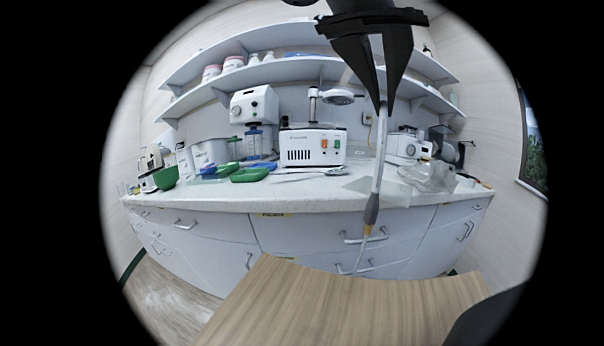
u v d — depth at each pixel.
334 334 0.076
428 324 0.057
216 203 0.183
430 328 0.051
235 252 0.276
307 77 0.521
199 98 0.391
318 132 0.356
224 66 0.308
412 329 0.061
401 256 0.348
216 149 0.461
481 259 0.353
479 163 0.451
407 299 0.102
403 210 0.263
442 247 0.397
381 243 0.300
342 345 0.063
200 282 0.397
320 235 0.266
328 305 0.111
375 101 0.084
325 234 0.266
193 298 0.404
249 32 0.196
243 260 0.291
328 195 0.205
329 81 0.572
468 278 0.084
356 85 0.589
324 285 0.138
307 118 0.658
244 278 0.131
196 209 0.182
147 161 0.279
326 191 0.221
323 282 0.142
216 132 0.604
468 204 0.309
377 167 0.092
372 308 0.102
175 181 0.246
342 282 0.142
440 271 0.591
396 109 0.654
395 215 0.266
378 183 0.096
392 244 0.311
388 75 0.057
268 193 0.209
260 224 0.243
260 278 0.138
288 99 0.596
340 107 0.644
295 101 0.607
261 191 0.217
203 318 0.306
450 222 0.325
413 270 0.429
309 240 0.270
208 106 0.506
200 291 0.498
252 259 0.289
